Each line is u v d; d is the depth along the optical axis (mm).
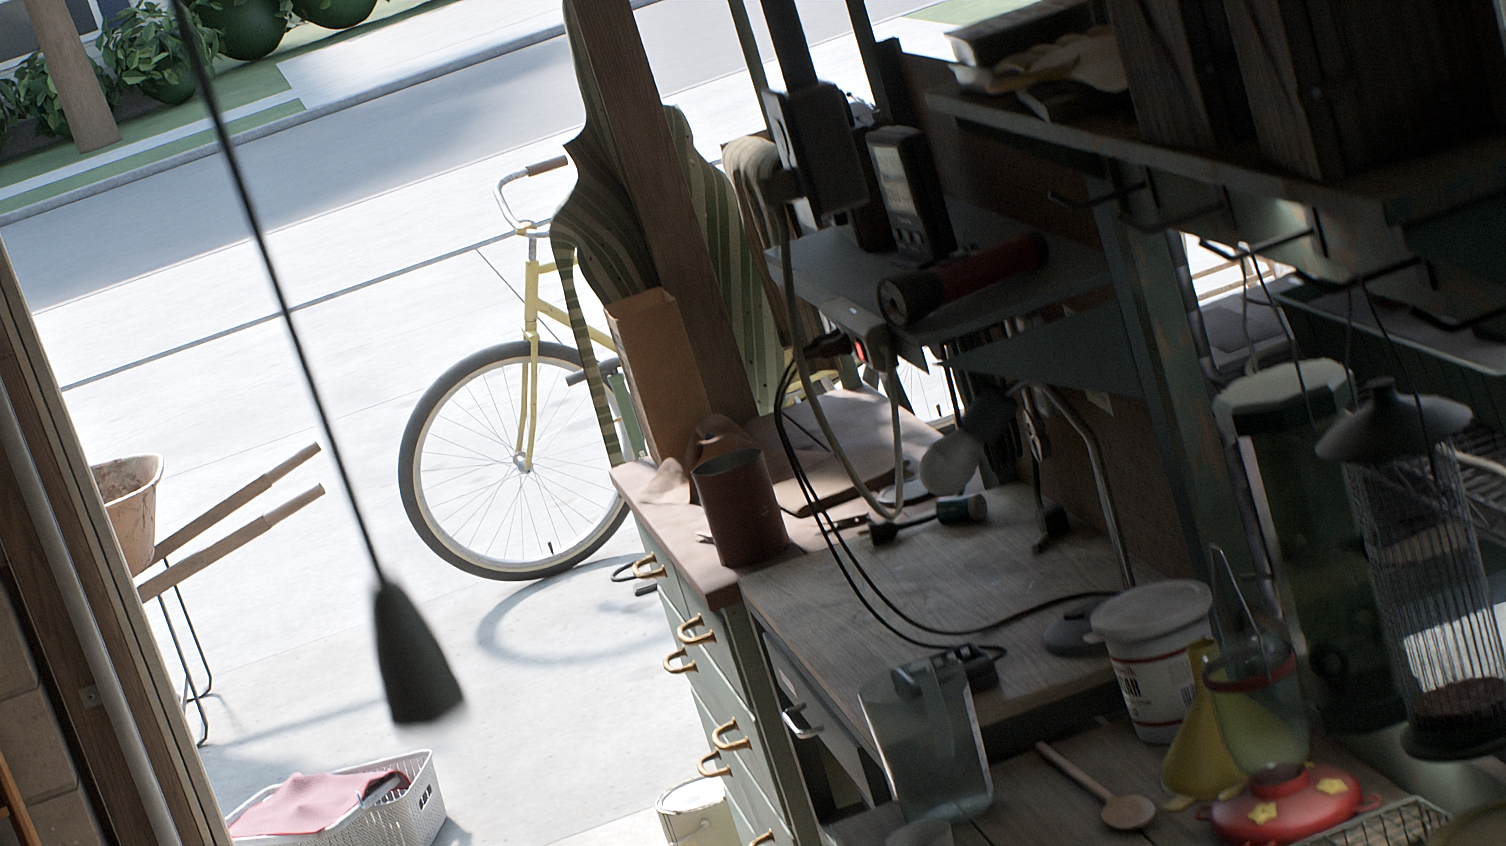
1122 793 2868
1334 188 1863
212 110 455
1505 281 1829
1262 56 1931
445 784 6316
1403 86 1871
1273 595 3113
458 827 6020
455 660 7219
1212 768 2785
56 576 5159
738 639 3958
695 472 4027
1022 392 3542
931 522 3834
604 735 6285
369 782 5902
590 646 6958
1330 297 2940
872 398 4683
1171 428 2963
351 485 473
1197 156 2110
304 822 5837
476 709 6769
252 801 6111
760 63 4655
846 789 4031
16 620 5249
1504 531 2839
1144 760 2931
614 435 4917
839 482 4214
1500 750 2219
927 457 3171
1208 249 2364
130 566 7131
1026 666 3186
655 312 4557
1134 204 2852
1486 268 1826
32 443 5186
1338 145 1879
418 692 476
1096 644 3147
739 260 4867
